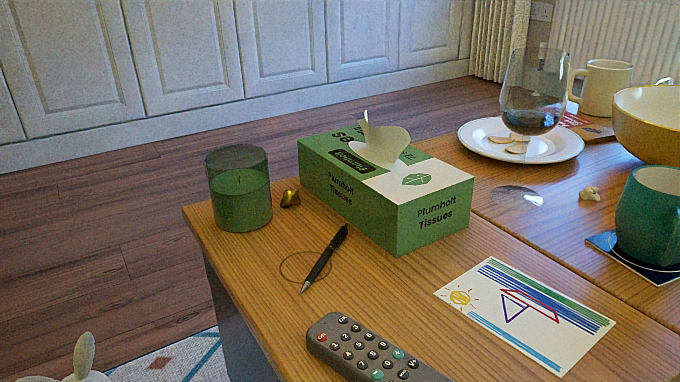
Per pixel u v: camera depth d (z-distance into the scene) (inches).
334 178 24.51
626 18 79.21
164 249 53.67
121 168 73.01
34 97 70.71
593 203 25.54
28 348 41.09
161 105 80.52
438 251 22.07
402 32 99.92
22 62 68.25
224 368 38.33
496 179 28.28
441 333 17.57
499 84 107.40
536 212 24.88
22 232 57.59
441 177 22.46
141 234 56.53
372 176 22.74
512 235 23.30
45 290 47.88
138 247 54.15
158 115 81.71
